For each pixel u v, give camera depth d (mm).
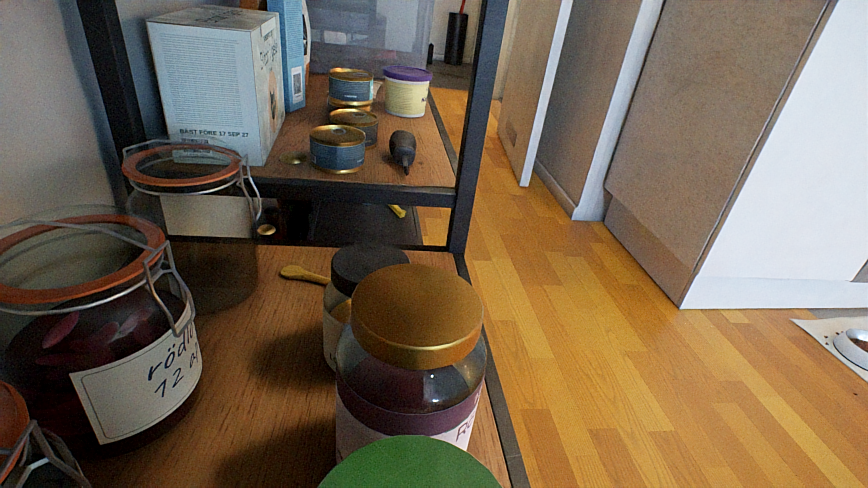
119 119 424
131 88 423
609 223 1725
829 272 1237
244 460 294
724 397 1039
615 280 1420
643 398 1008
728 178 1097
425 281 251
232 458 294
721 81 1132
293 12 645
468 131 469
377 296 235
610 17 1554
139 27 504
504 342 1113
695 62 1228
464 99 3342
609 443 895
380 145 617
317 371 365
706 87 1183
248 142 494
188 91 457
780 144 1006
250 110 476
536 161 2163
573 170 1788
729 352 1181
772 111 985
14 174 337
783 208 1102
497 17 414
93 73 425
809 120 982
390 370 290
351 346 280
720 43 1141
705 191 1170
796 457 918
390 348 208
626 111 1562
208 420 316
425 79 724
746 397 1047
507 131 2358
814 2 899
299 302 435
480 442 326
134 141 436
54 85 374
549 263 1462
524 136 1967
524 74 2086
